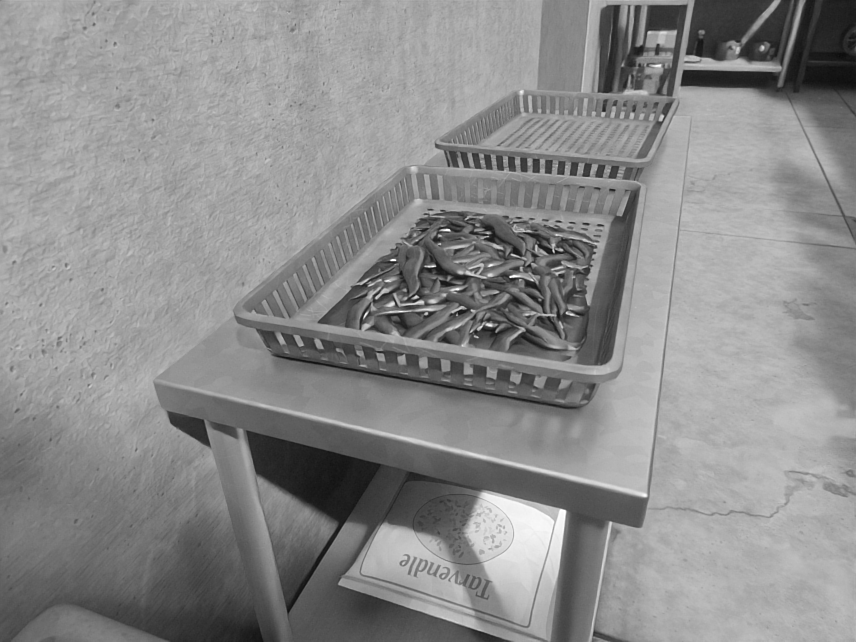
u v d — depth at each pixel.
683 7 2.873
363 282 0.695
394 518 0.899
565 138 1.216
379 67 0.964
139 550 0.641
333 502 1.065
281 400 0.541
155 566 0.668
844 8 4.452
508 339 0.594
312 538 1.012
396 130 1.060
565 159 0.947
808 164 3.026
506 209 0.892
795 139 3.396
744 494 1.260
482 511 0.891
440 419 0.513
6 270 0.461
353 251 0.762
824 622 1.021
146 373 0.610
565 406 0.523
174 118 0.590
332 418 0.518
